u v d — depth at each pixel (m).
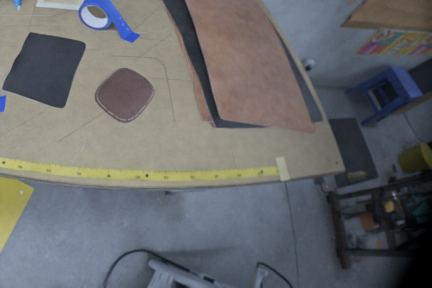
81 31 0.511
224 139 0.320
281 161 0.267
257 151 0.292
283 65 0.364
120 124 0.374
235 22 0.456
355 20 0.555
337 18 0.616
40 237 0.947
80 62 0.461
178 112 0.367
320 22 0.679
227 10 0.483
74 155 0.355
